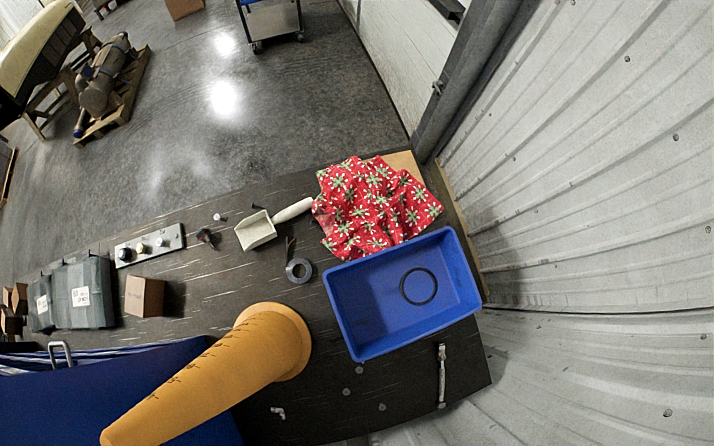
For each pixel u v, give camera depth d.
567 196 0.672
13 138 1.533
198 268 0.503
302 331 0.477
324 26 2.031
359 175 0.551
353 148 1.668
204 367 0.205
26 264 1.155
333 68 1.864
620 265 0.495
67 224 1.351
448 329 0.505
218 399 0.186
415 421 0.486
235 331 0.335
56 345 0.138
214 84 1.775
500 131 0.915
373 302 0.509
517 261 1.022
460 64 0.820
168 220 0.525
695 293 0.222
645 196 0.383
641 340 0.305
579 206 0.627
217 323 0.476
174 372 0.317
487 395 0.483
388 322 0.500
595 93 0.448
